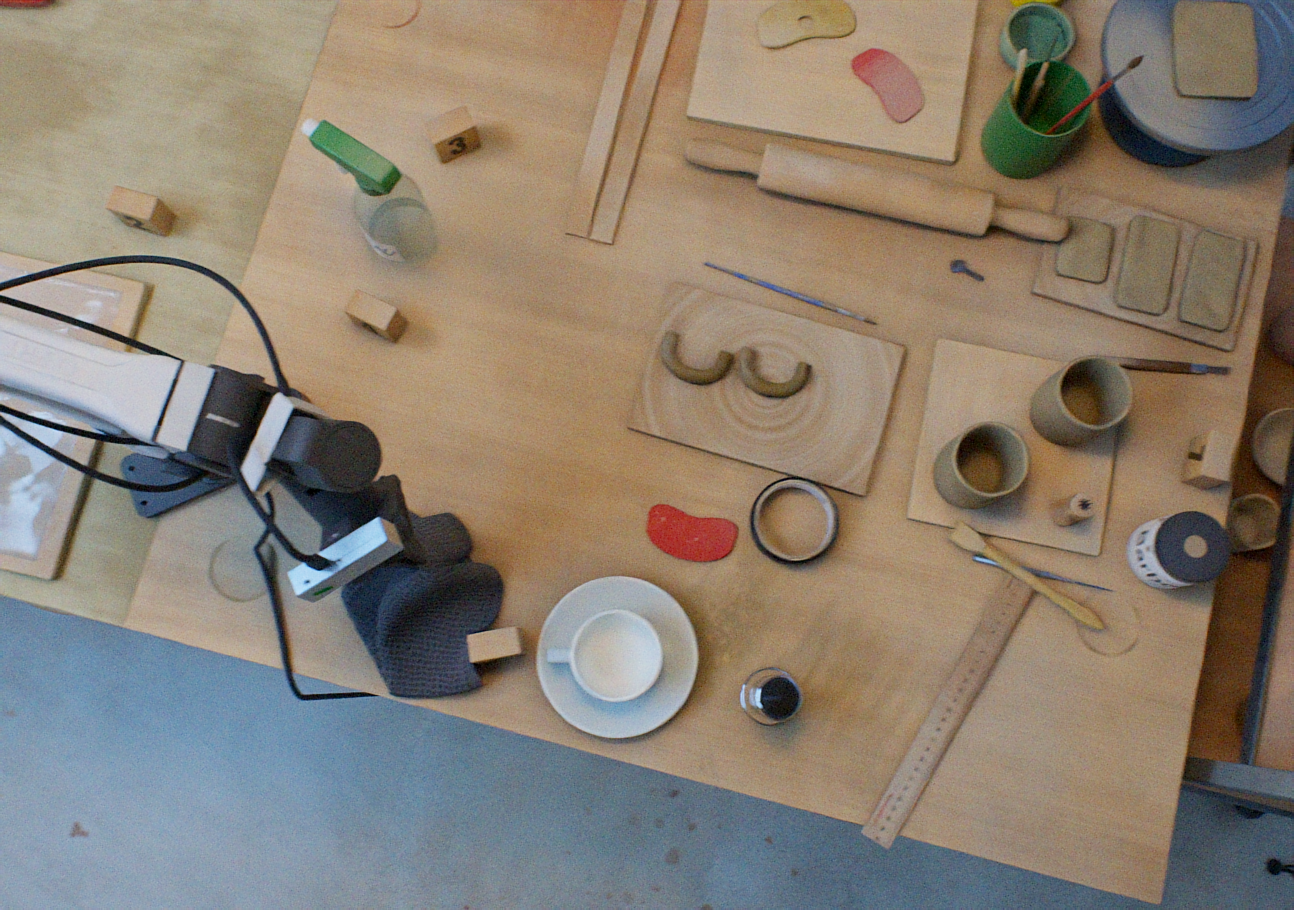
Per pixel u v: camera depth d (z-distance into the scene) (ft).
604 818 6.242
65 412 3.243
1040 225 4.022
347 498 3.175
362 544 3.002
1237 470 5.048
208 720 6.336
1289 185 6.910
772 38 4.223
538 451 4.001
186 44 4.281
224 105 4.236
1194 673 3.862
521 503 3.968
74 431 3.216
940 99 4.201
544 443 4.006
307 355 4.064
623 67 4.245
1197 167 4.194
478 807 6.253
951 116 4.188
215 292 4.104
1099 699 3.847
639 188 4.179
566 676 3.821
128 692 6.364
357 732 6.324
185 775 6.283
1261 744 3.888
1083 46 4.282
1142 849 3.759
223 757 6.300
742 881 6.183
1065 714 3.838
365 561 3.016
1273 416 4.949
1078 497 3.748
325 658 3.872
